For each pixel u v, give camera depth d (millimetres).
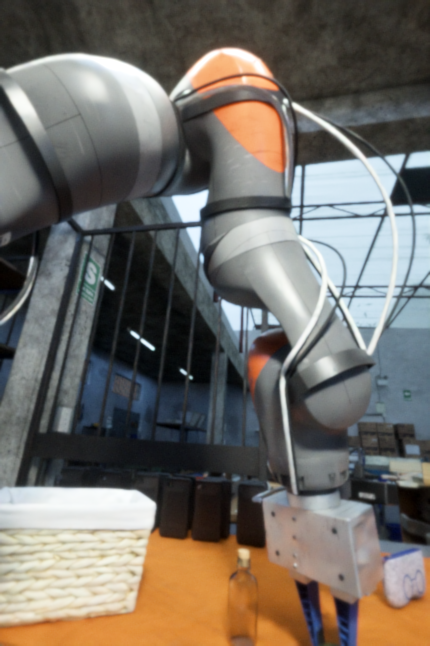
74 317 1660
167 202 3290
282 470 400
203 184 517
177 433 10308
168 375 9949
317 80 1845
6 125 282
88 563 472
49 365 1580
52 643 401
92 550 482
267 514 440
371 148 407
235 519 1563
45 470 1601
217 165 427
